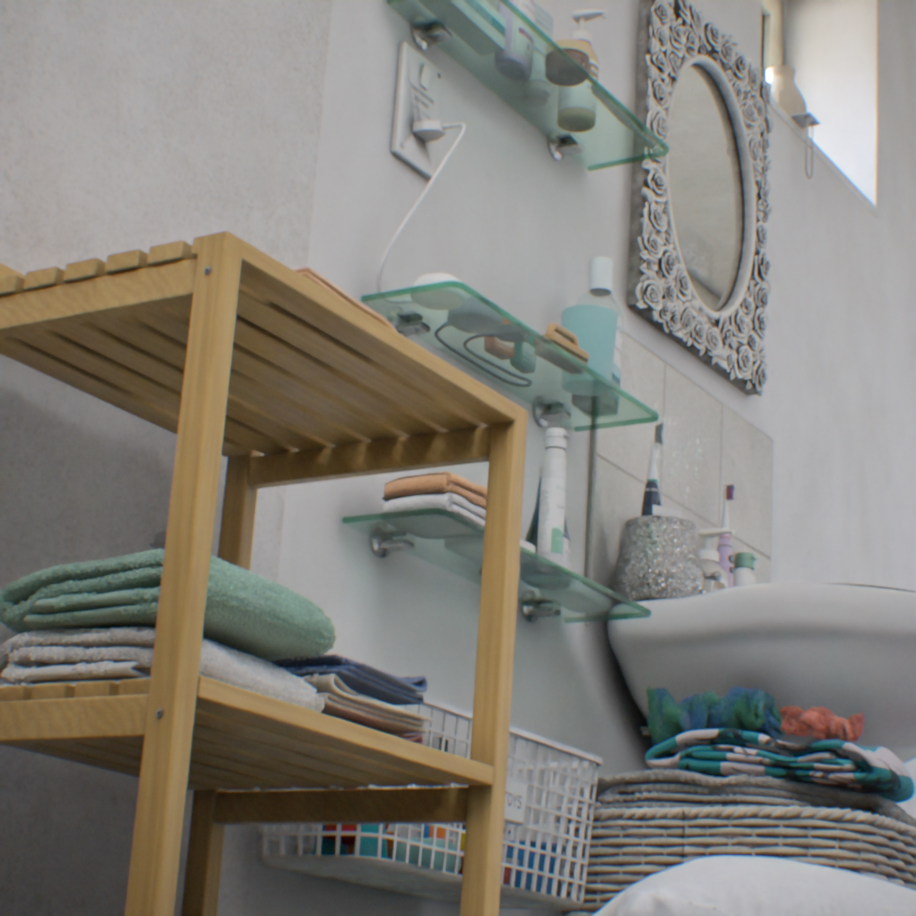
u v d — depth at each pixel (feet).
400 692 5.723
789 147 11.445
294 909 6.829
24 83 6.117
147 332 5.506
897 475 12.416
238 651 5.134
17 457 5.927
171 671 4.606
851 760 7.691
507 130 8.660
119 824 6.135
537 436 8.605
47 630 5.160
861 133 12.832
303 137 7.352
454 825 7.637
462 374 5.788
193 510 4.712
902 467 12.510
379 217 7.730
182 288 4.955
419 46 8.091
